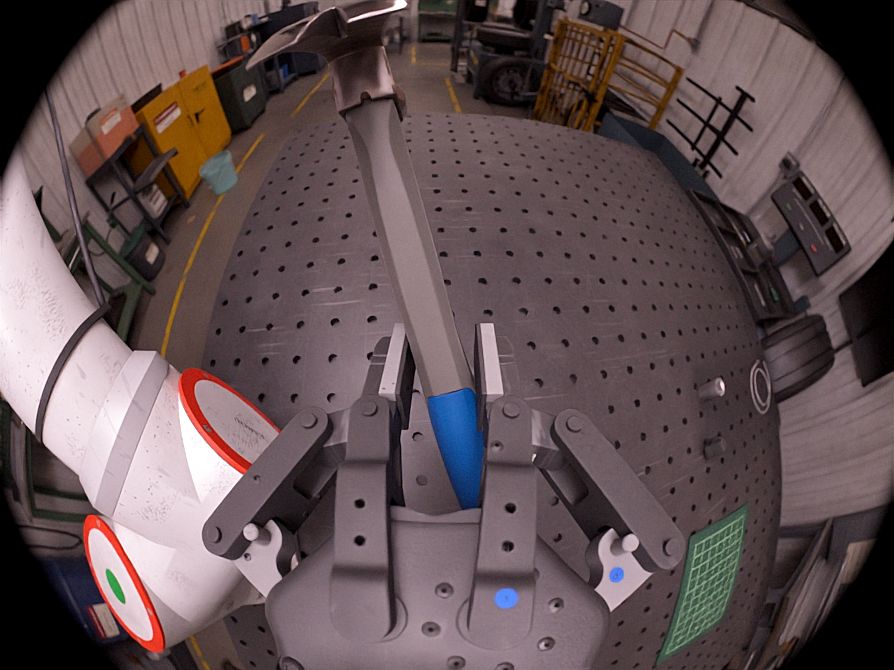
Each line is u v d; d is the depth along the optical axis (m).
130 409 0.067
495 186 0.499
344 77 0.061
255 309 0.365
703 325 0.418
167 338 1.175
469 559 0.050
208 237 1.493
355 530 0.050
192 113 1.242
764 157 0.573
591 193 0.527
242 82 1.667
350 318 0.370
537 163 0.552
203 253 1.435
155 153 1.007
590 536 0.066
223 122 1.759
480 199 0.480
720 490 0.288
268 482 0.060
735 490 0.285
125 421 0.063
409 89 2.548
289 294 0.379
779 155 0.468
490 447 0.072
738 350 0.405
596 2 0.660
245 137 2.103
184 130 1.239
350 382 0.337
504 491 0.058
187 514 0.078
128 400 0.068
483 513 0.054
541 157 0.572
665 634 0.176
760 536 0.228
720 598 0.182
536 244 0.445
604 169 0.585
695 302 0.438
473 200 0.477
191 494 0.084
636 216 0.517
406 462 0.305
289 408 0.316
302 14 1.877
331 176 0.491
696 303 0.437
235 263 0.396
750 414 0.350
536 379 0.361
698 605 0.189
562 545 0.270
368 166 0.077
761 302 0.548
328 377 0.337
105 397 0.059
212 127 1.615
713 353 0.403
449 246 0.429
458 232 0.442
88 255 0.061
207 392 0.134
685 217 0.560
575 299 0.409
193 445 0.093
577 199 0.511
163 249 1.445
